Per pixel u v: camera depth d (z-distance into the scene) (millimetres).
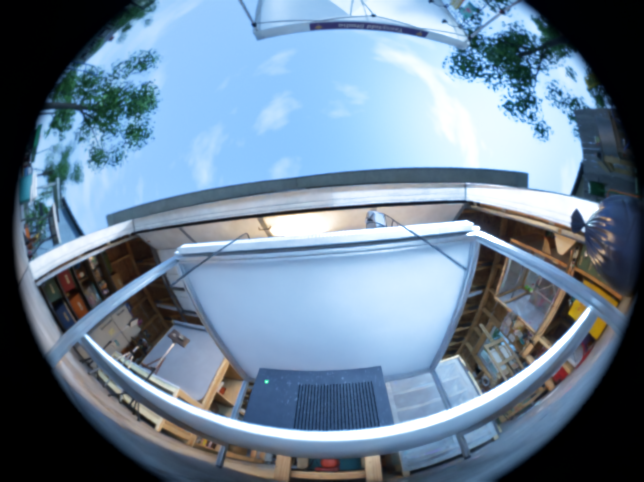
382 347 808
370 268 669
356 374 487
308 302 716
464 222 631
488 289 2871
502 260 2637
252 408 348
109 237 1473
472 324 3234
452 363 1043
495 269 2749
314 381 470
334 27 1224
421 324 763
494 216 2752
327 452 178
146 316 2891
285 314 738
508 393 113
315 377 487
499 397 107
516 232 2261
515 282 2237
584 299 116
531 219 981
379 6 1284
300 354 825
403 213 2021
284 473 306
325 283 688
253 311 738
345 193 1886
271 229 2155
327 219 2054
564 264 825
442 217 2111
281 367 873
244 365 889
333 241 624
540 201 824
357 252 614
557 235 718
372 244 613
